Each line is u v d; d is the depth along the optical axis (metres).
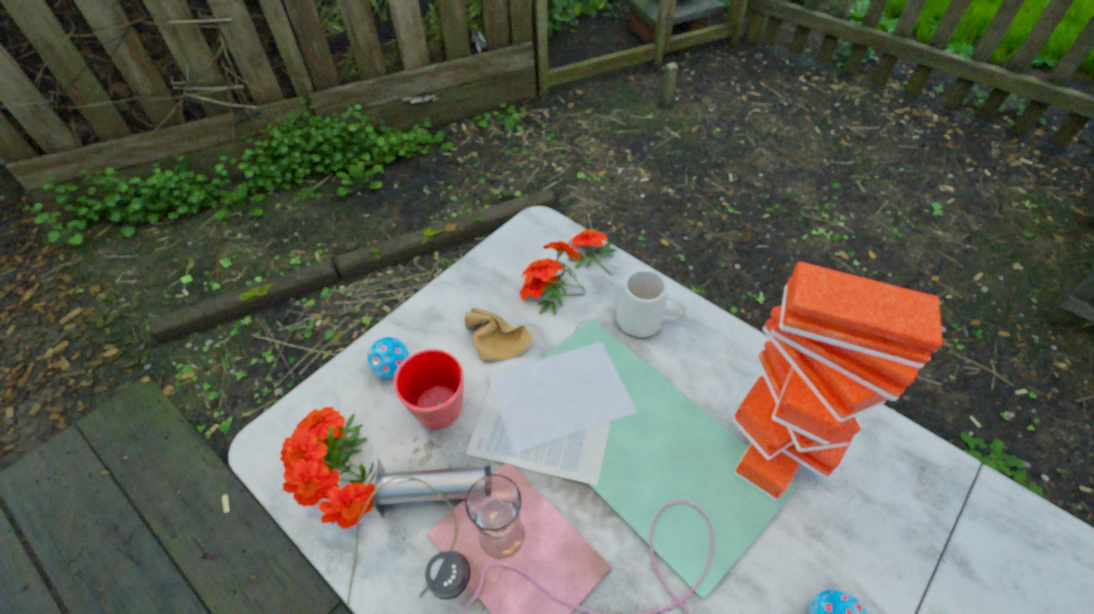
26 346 1.952
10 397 1.837
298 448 0.829
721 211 2.306
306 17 2.135
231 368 1.886
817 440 0.724
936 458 0.904
